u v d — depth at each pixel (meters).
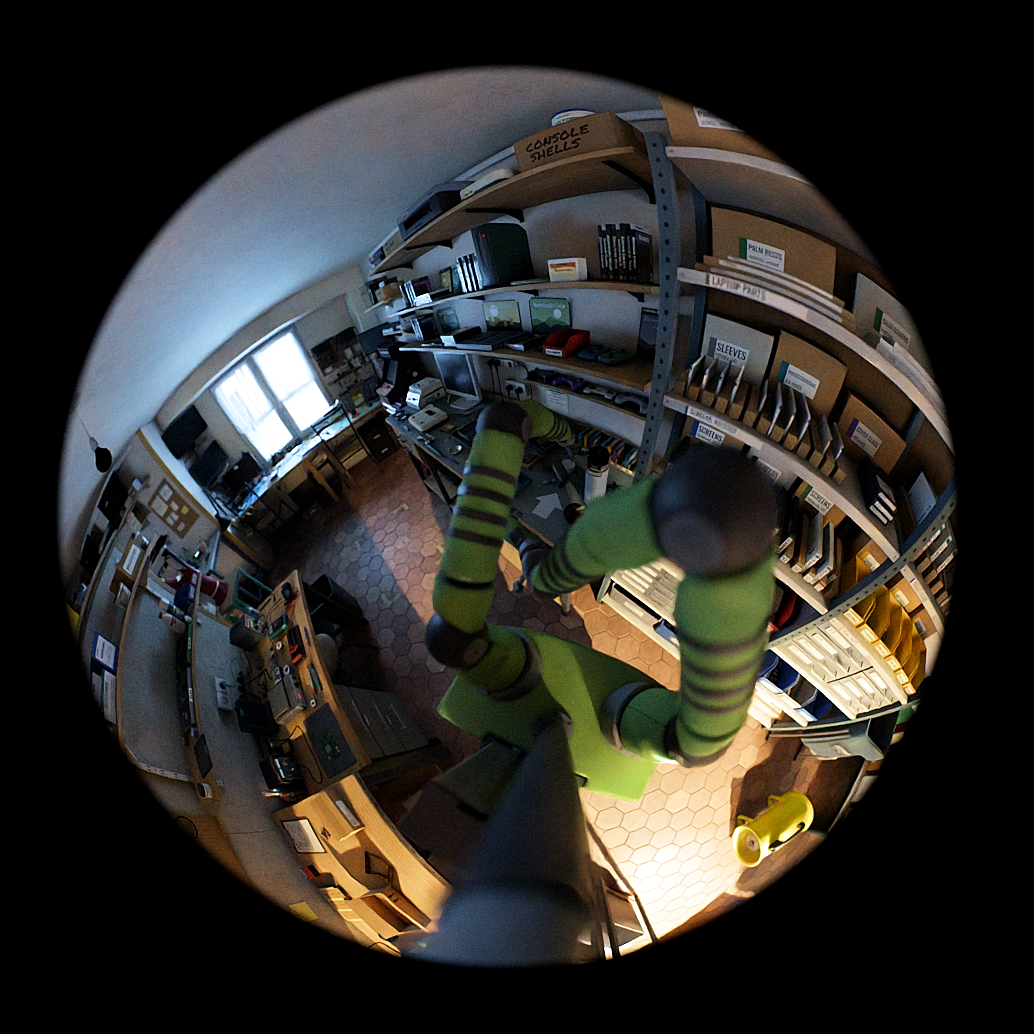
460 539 0.400
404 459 3.081
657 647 1.331
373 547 2.257
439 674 1.474
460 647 0.387
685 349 0.633
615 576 1.254
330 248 0.853
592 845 0.617
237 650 0.864
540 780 0.109
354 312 2.004
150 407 0.597
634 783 0.318
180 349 0.513
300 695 0.715
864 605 0.232
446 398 1.896
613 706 0.416
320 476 2.507
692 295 0.480
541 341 0.953
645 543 0.184
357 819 0.356
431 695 1.388
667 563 0.877
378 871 0.215
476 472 0.411
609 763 0.364
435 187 0.400
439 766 1.080
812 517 0.465
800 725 0.465
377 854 0.271
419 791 0.839
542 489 1.091
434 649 0.393
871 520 0.175
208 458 1.586
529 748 0.419
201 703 0.398
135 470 0.648
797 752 0.476
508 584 1.812
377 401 2.685
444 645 0.386
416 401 1.812
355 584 2.026
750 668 0.137
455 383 1.638
